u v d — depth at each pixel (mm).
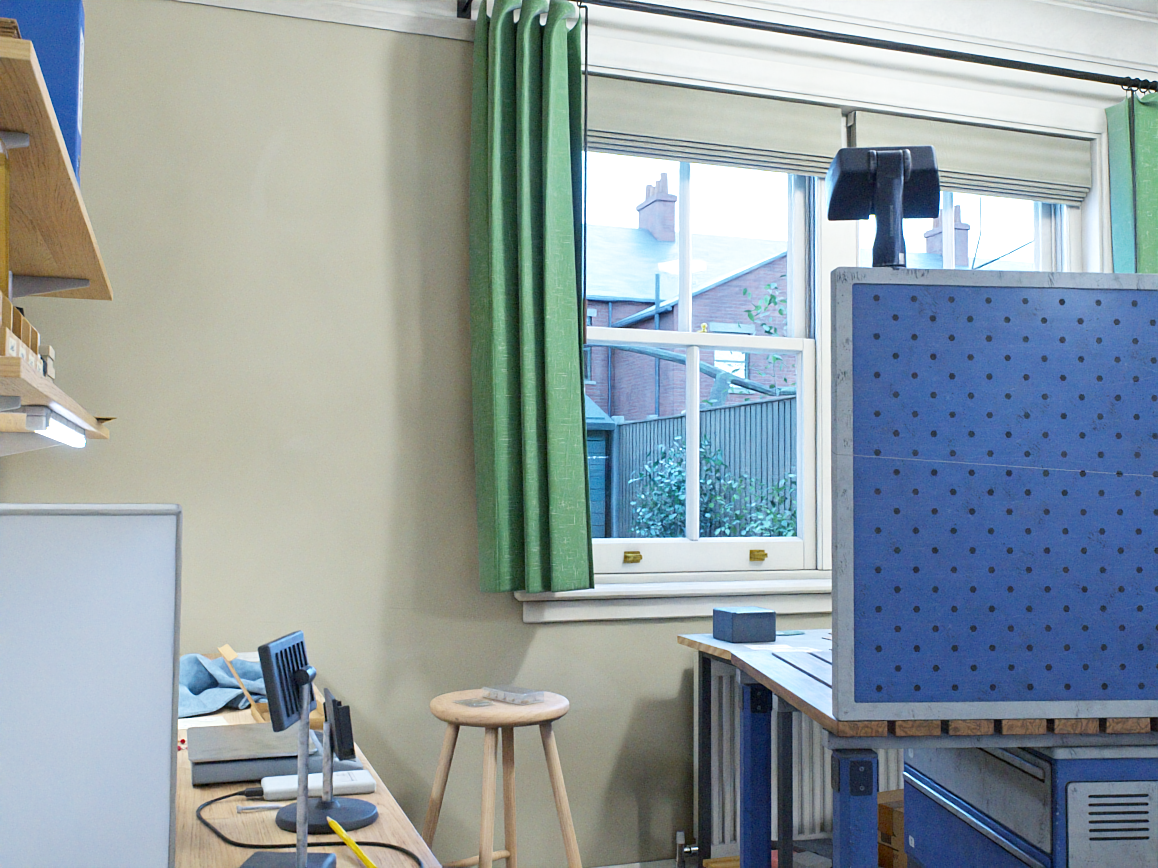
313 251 2798
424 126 2903
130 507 1185
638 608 3018
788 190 3426
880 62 3362
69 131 1705
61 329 2604
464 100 2941
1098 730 1531
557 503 2753
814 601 3191
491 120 2754
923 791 1937
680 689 3064
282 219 2777
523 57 2771
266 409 2745
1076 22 3536
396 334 2856
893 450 1485
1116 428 1513
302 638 1154
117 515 1018
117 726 1011
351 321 2821
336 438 2796
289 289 2775
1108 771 1521
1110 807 1516
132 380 2649
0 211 1210
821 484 3319
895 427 1487
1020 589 1491
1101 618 1499
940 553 1484
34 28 1696
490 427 2731
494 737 2454
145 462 2650
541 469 2775
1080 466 1507
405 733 2818
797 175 3417
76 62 1713
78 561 1006
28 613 992
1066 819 1513
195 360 2696
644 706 3028
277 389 2755
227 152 2742
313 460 2775
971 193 3512
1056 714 1484
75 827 997
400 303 2863
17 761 984
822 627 3214
